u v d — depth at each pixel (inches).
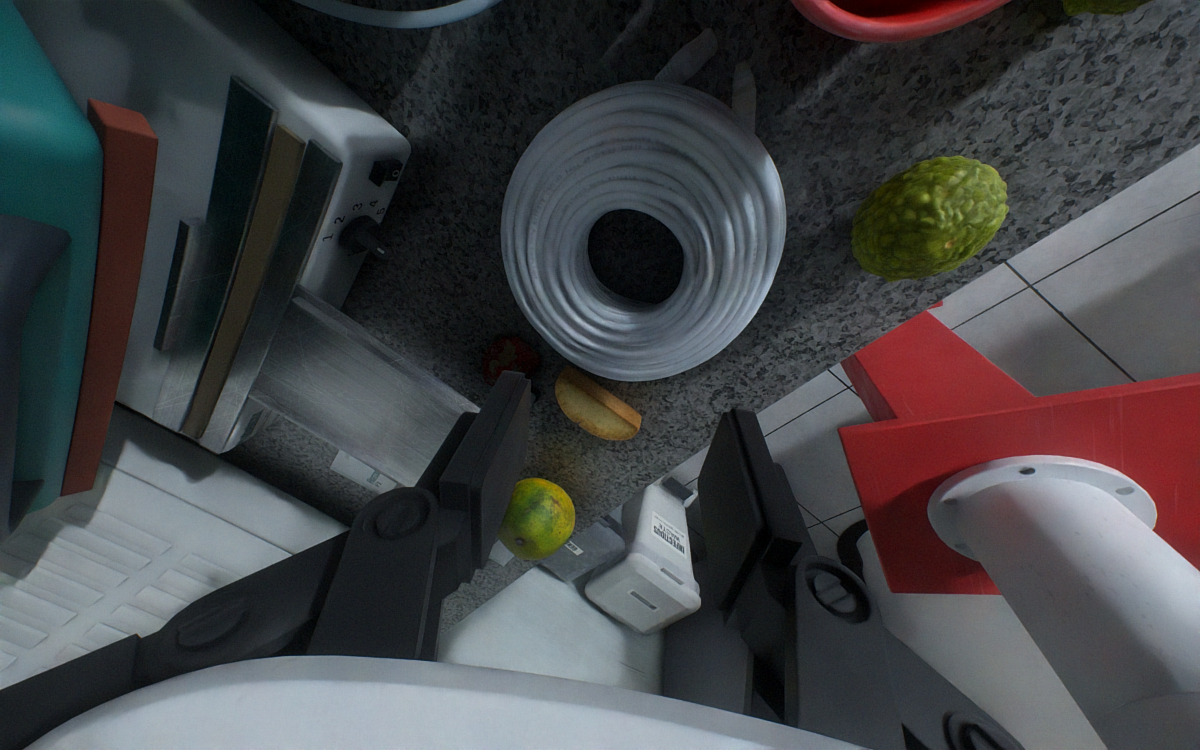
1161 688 10.31
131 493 17.57
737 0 9.05
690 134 8.23
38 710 2.27
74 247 7.81
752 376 13.02
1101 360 44.29
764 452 3.75
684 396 13.90
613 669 53.65
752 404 13.53
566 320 10.92
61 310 8.49
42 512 16.20
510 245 10.20
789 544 3.06
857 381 25.10
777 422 54.54
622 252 11.88
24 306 6.94
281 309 11.90
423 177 12.05
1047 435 14.20
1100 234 39.48
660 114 8.26
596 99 8.52
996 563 14.01
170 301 12.16
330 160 9.53
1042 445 14.39
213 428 15.02
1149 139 9.09
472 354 14.83
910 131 9.52
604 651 54.20
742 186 8.50
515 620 49.41
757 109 9.77
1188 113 8.86
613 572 51.37
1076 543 12.75
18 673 14.18
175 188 10.86
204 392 14.17
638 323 10.64
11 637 14.43
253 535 18.72
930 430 14.83
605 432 14.34
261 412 15.69
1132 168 9.32
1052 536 13.11
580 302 10.55
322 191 9.93
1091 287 41.45
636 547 50.87
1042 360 45.14
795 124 9.78
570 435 15.86
